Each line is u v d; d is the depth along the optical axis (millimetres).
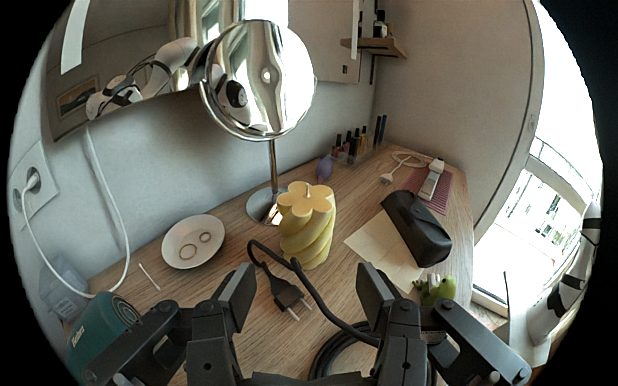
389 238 264
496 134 376
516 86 243
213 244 241
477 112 404
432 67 451
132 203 193
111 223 168
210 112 180
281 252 243
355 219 303
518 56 178
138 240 214
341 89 483
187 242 238
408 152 593
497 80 294
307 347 137
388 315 55
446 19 311
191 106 218
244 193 362
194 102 219
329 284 202
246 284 81
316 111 442
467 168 507
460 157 515
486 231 554
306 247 197
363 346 135
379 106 675
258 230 277
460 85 409
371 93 645
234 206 325
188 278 191
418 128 599
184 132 227
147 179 204
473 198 521
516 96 259
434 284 156
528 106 256
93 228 141
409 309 50
